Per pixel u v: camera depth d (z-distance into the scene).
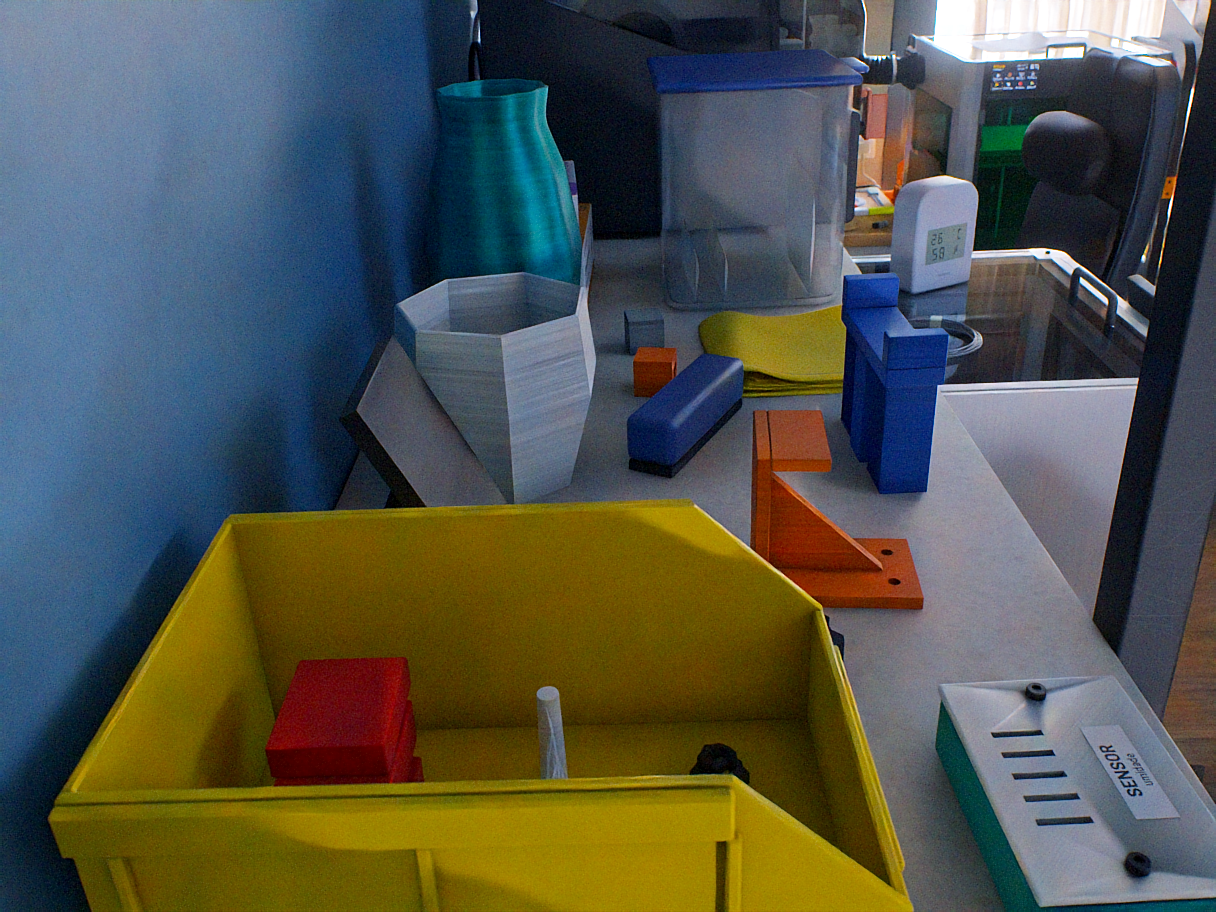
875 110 0.812
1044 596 0.400
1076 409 0.919
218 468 0.352
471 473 0.407
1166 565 0.359
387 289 0.618
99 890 0.227
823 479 0.485
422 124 0.749
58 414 0.254
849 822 0.279
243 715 0.316
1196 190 0.312
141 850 0.217
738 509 0.465
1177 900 0.258
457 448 0.406
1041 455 0.939
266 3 0.418
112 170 0.285
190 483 0.329
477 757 0.332
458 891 0.227
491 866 0.223
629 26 1.107
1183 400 0.333
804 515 0.404
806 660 0.332
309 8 0.478
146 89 0.308
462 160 0.532
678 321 0.669
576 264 0.577
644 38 0.764
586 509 0.310
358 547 0.315
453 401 0.448
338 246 0.513
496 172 0.530
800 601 0.323
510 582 0.320
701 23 0.785
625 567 0.318
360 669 0.302
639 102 0.783
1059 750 0.298
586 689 0.338
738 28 0.786
